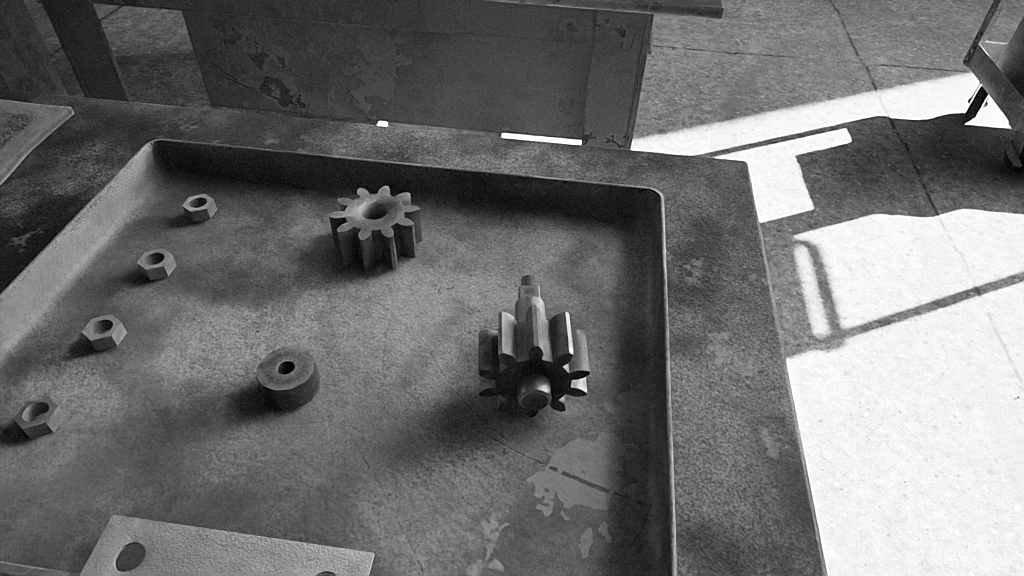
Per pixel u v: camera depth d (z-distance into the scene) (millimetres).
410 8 615
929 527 1153
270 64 739
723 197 372
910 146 2013
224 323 294
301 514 233
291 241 334
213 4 638
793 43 2498
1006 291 1575
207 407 263
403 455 250
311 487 240
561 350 236
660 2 538
